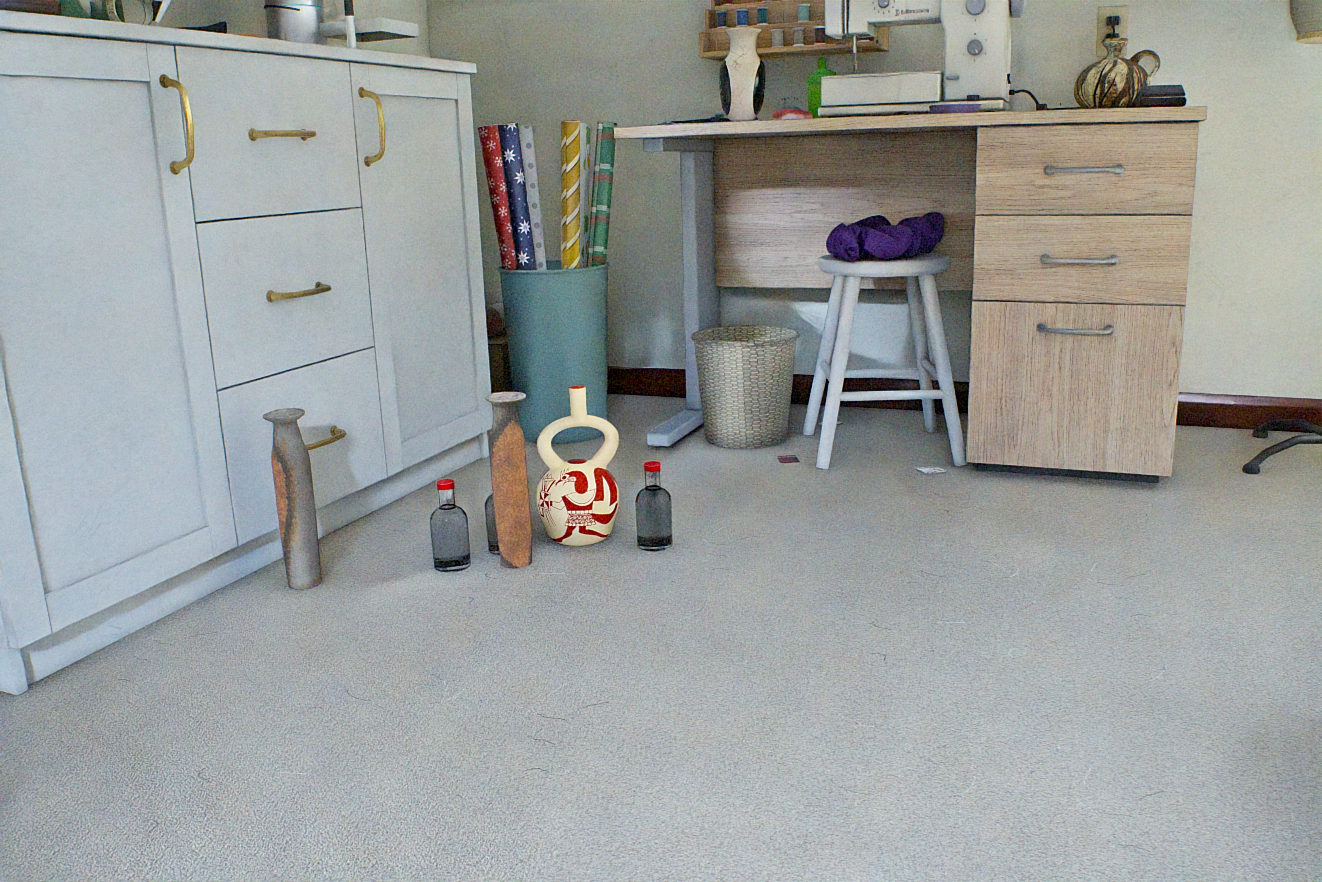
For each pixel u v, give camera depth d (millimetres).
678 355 3123
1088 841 1060
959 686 1389
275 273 1832
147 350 1597
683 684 1423
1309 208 2429
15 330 1389
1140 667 1416
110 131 1505
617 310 3161
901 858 1049
